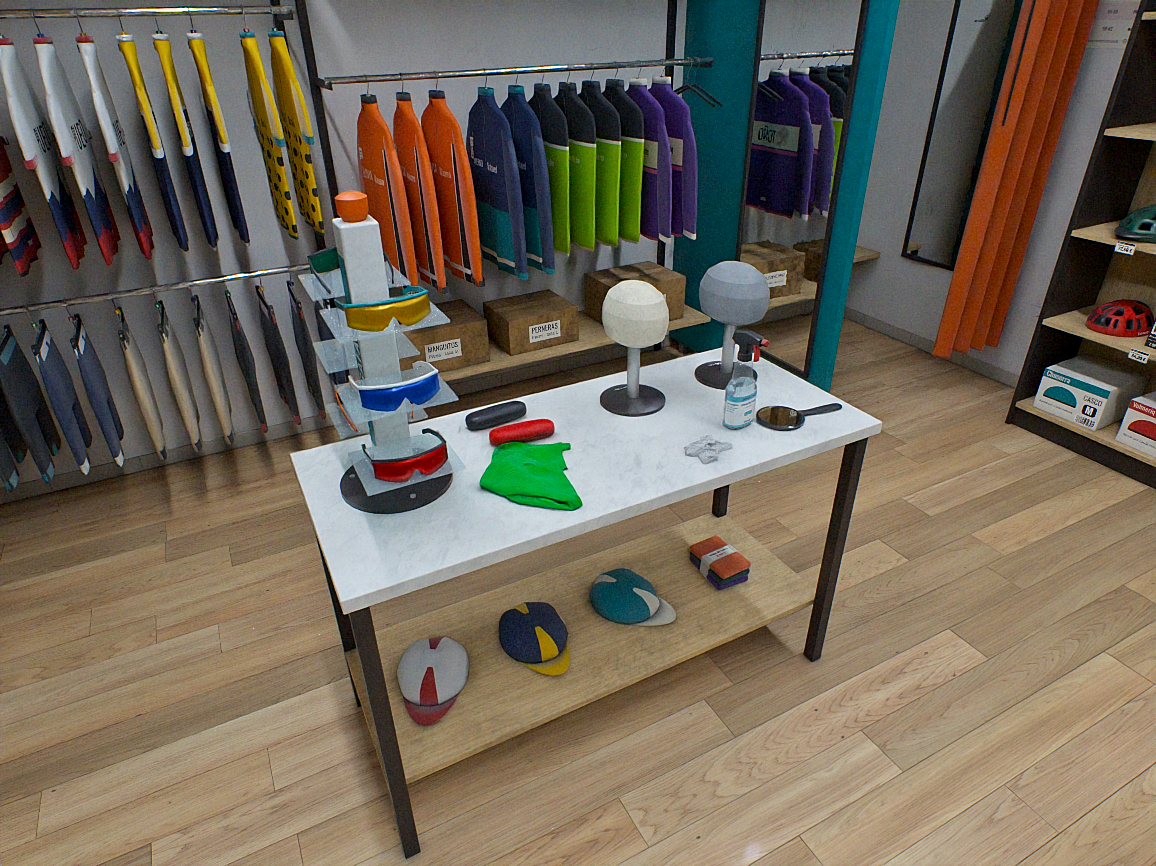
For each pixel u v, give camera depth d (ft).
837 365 12.960
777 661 7.075
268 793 5.974
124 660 7.259
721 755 6.191
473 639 6.441
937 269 12.815
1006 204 10.376
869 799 5.819
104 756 6.306
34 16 6.978
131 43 7.286
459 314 10.599
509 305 11.174
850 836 5.561
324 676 7.029
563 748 6.281
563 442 5.548
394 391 4.118
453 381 12.089
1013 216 10.634
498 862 5.444
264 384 10.655
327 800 5.906
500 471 5.036
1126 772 5.977
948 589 7.905
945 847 5.473
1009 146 9.838
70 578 8.360
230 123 9.035
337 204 4.111
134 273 9.266
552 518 4.709
